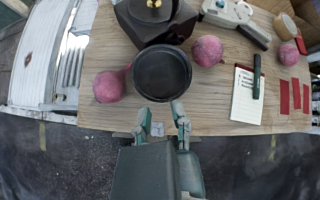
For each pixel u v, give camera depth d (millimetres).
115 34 285
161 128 274
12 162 958
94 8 573
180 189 54
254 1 481
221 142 1012
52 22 501
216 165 1002
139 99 279
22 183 948
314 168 1007
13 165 956
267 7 403
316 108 327
